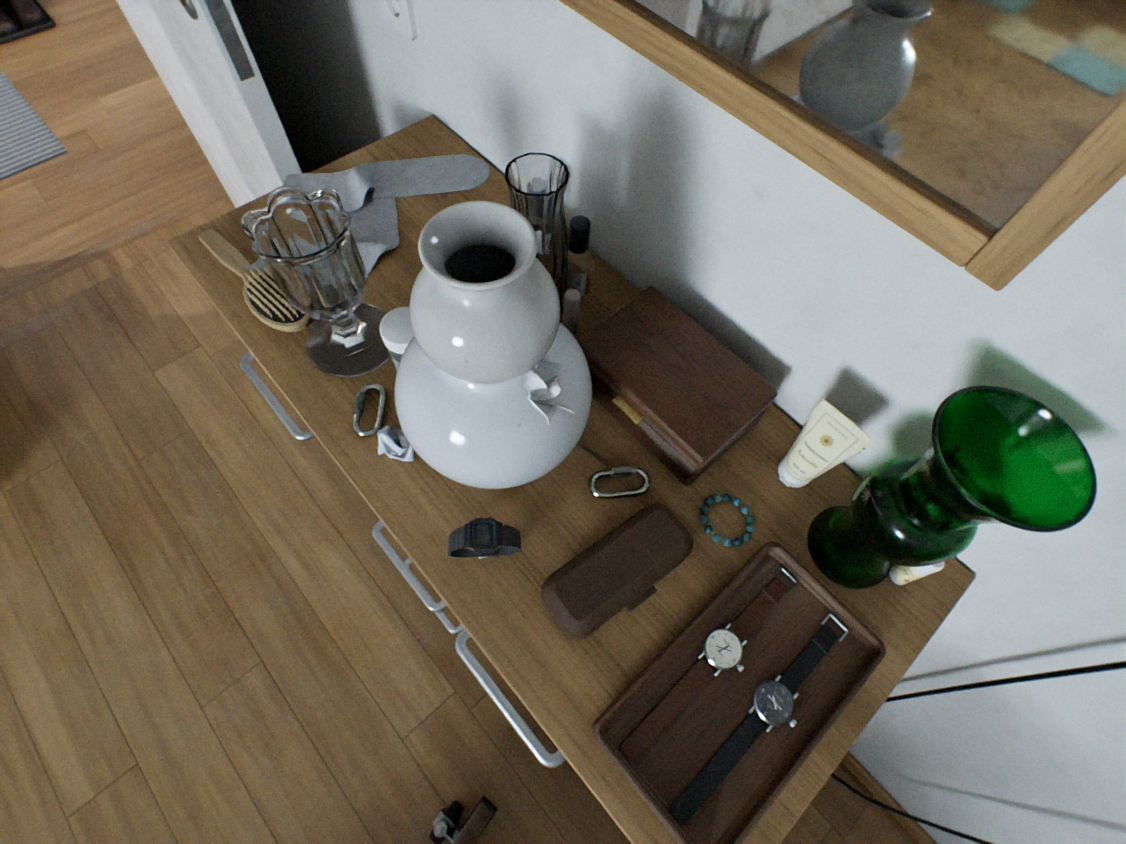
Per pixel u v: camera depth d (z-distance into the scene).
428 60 0.868
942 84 0.381
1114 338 0.402
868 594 0.614
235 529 1.410
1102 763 0.656
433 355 0.455
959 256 0.427
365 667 1.281
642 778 0.520
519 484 0.575
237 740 1.204
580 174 0.751
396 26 0.859
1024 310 0.436
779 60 0.454
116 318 1.682
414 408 0.532
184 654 1.275
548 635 0.579
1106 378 0.420
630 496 0.648
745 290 0.647
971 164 0.395
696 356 0.656
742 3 0.449
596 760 0.530
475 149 0.918
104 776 1.163
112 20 2.363
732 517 0.647
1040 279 0.415
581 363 0.569
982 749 0.824
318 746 1.206
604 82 0.624
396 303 0.764
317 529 1.421
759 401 0.632
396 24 0.856
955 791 0.957
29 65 2.202
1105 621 0.542
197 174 1.973
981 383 0.497
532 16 0.648
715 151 0.567
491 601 0.592
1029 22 0.331
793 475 0.647
